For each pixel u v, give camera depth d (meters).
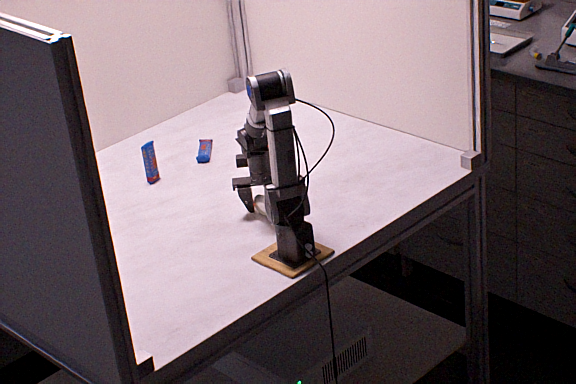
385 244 2.713
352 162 2.986
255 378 3.037
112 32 3.131
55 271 2.204
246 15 3.422
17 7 2.896
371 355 3.150
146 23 3.208
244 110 3.364
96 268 2.068
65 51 1.898
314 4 3.180
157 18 3.232
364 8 3.041
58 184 2.045
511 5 3.529
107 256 2.085
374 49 3.075
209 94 3.456
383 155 3.005
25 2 2.909
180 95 3.373
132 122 3.269
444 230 3.667
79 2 3.027
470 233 3.019
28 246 2.251
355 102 3.217
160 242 2.706
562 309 3.418
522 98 3.208
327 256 2.565
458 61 2.870
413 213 2.741
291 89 2.409
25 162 2.109
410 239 3.810
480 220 2.999
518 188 3.355
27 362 3.658
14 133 2.094
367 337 3.113
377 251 2.694
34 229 2.198
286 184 2.475
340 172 2.941
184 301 2.464
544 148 3.221
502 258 3.521
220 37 3.425
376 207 2.755
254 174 2.694
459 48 2.850
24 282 2.338
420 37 2.933
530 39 3.355
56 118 1.950
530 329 3.597
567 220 3.264
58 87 1.901
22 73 1.975
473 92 2.828
